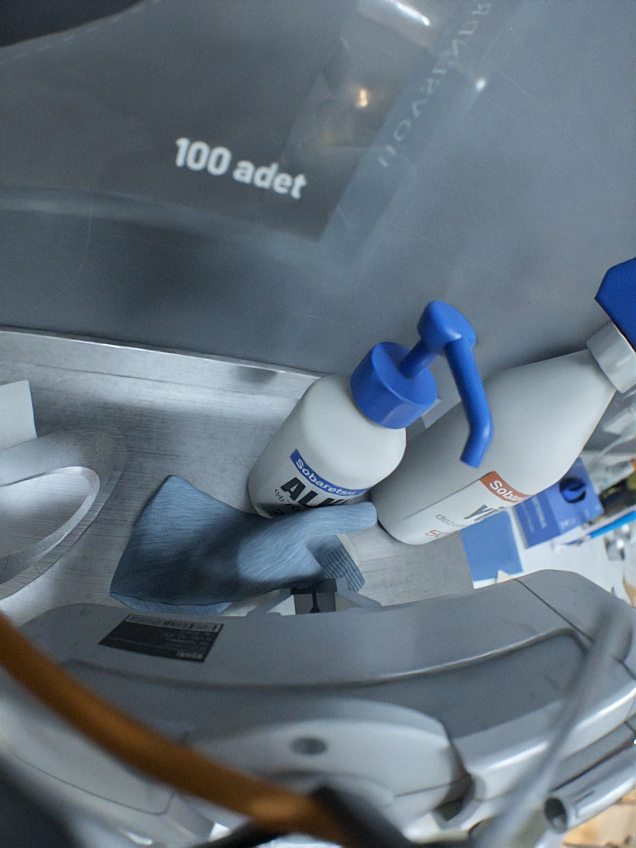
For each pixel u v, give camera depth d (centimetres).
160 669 6.9
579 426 12.8
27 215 11.6
